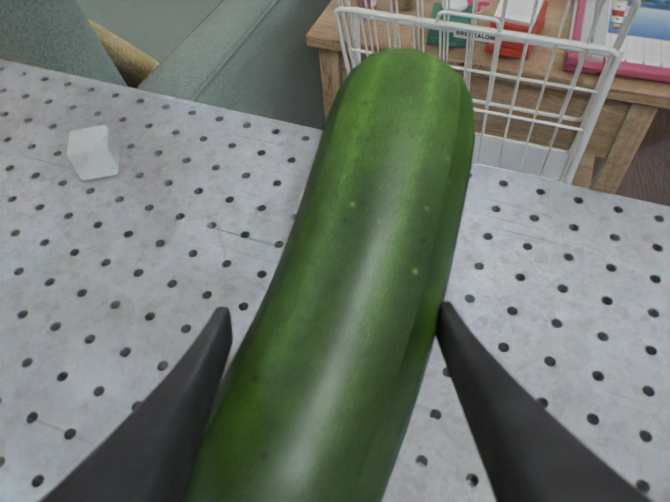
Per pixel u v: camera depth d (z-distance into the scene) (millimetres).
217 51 876
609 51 639
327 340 115
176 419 89
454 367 116
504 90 919
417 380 125
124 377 304
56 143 428
